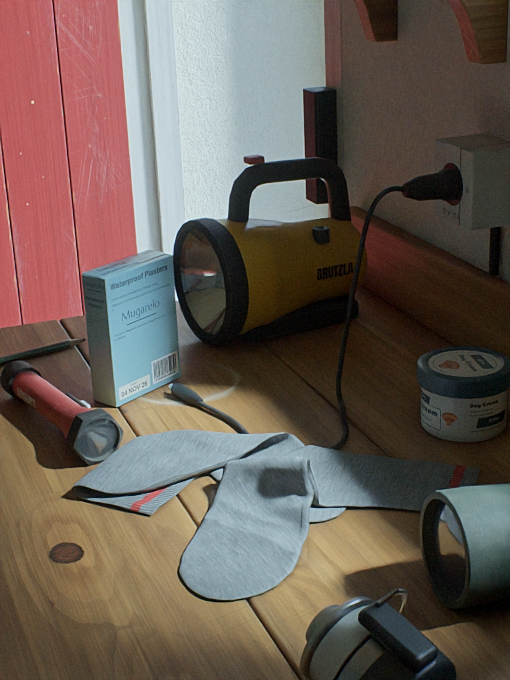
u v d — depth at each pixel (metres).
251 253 0.980
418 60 1.016
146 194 2.094
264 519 0.725
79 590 0.665
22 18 1.879
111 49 1.944
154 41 2.000
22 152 1.946
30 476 0.801
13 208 1.970
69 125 1.959
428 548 0.656
